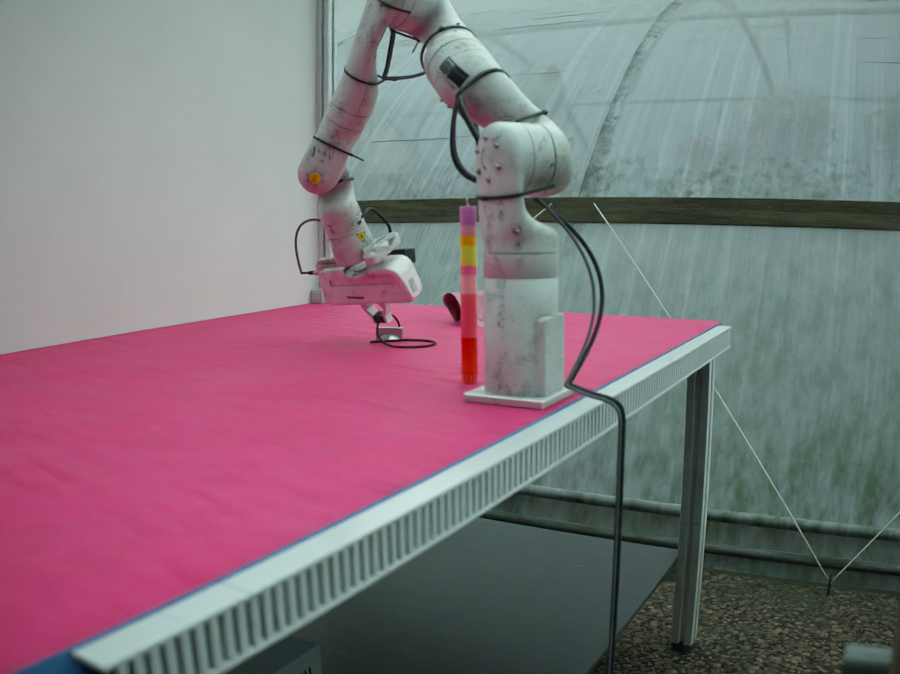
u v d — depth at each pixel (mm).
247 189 2004
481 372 1262
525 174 1004
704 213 2785
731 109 3099
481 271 3066
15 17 1398
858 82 2982
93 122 1592
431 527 727
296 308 2125
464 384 1177
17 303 1472
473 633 1535
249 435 910
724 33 3566
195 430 928
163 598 507
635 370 1284
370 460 819
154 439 888
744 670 1771
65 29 1502
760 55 3315
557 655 1445
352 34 5235
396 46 4586
